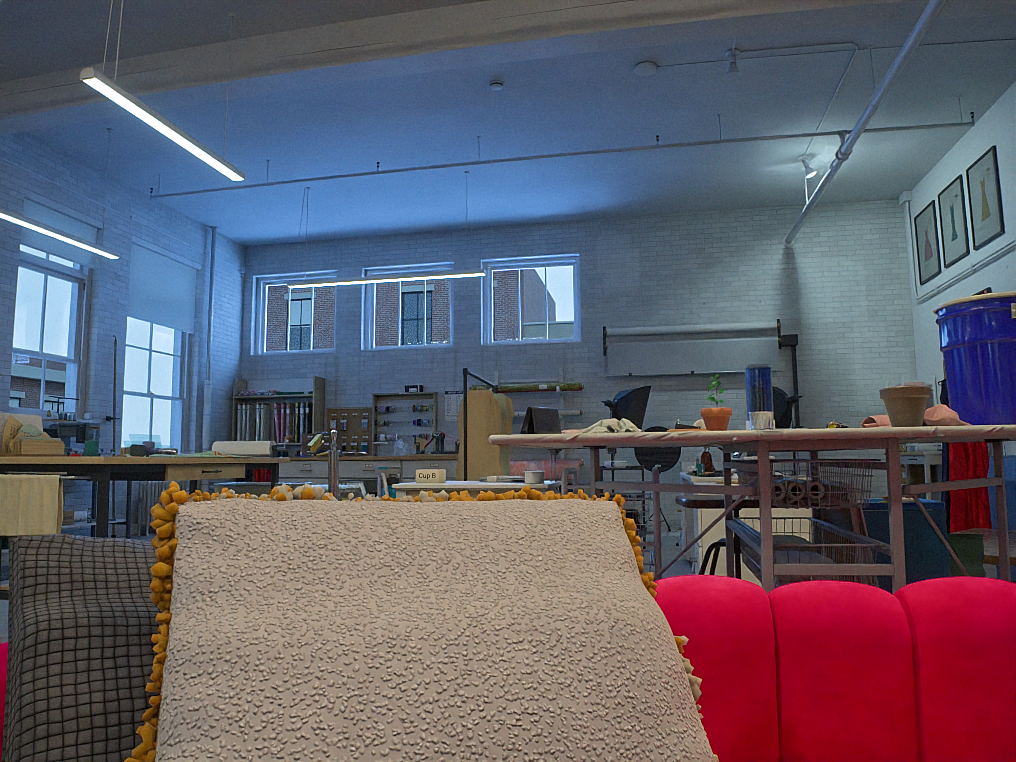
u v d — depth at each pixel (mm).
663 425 9313
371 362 10232
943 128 6975
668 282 9487
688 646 1172
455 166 7257
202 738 652
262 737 652
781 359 9093
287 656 712
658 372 9243
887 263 8941
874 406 8805
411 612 786
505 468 5938
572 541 966
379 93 6334
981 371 1880
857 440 1660
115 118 6655
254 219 9629
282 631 737
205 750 644
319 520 891
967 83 6091
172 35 5354
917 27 4486
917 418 1650
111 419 7880
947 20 5183
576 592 873
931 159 7734
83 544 952
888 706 1107
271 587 799
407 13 5154
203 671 699
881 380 8818
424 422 9854
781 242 9239
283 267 10678
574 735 729
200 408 9625
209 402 9633
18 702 717
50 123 6009
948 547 1742
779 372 9082
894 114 6706
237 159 7678
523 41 4979
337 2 5021
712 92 6345
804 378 9012
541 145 7452
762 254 9274
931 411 1839
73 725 712
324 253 10561
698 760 777
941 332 2011
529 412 1818
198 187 8446
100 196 7862
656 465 8715
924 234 8288
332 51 5249
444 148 7503
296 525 878
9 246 6654
